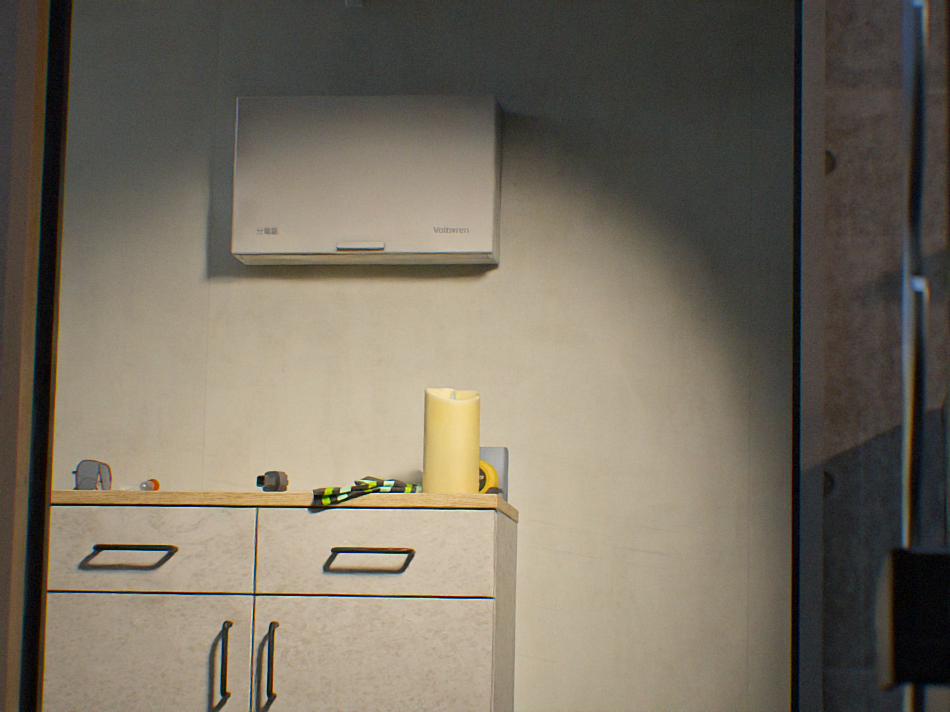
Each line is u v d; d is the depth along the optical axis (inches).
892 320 111.46
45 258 122.57
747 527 167.94
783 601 167.01
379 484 159.80
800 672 109.67
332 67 175.76
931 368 110.97
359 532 159.27
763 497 168.07
